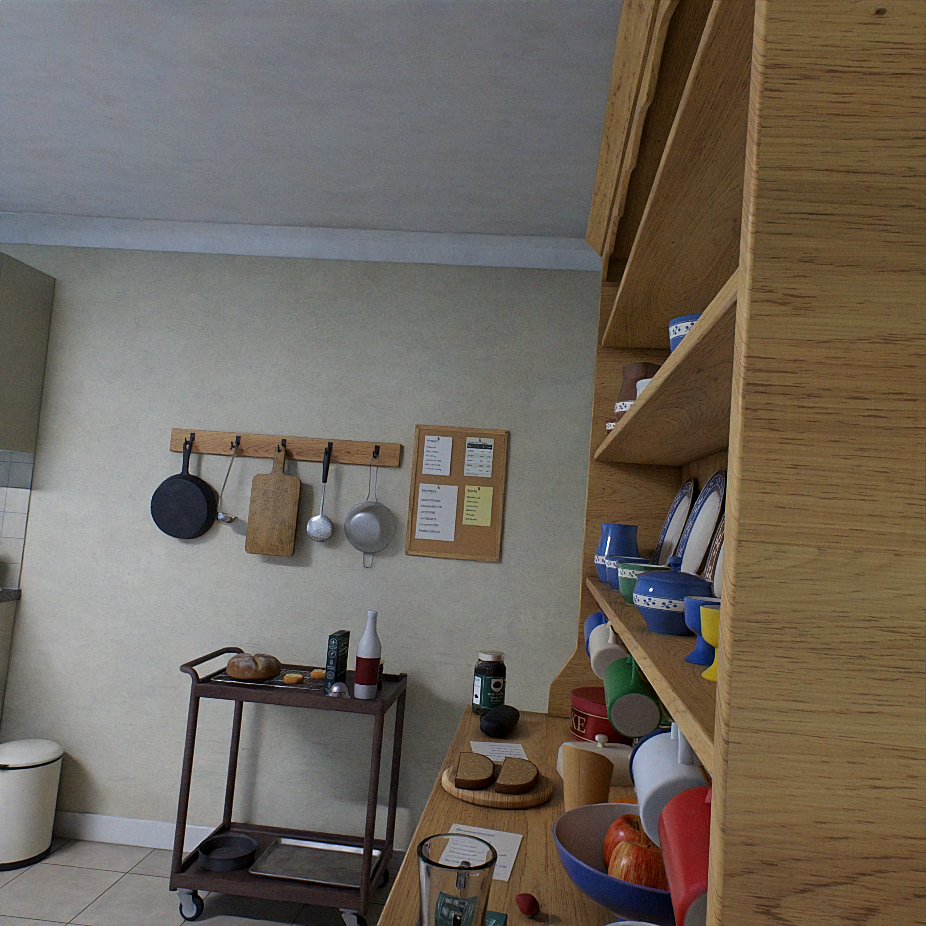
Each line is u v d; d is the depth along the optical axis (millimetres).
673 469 1834
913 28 416
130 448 3064
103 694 2995
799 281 411
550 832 1150
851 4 420
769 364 409
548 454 2899
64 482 3080
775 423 407
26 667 3034
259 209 2832
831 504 401
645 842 940
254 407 3028
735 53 696
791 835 390
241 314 3063
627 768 1382
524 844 1101
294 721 2914
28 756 2738
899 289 406
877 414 402
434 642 2886
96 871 2718
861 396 404
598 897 853
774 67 422
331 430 2990
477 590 2885
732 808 394
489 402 2937
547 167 2314
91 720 2992
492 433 2911
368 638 2536
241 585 2976
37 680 3026
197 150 2391
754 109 426
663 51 1053
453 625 2884
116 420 3079
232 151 2377
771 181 417
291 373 3024
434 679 2875
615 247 1800
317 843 2731
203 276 3091
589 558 1837
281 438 2986
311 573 2953
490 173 2383
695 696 604
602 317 1880
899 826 386
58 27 1816
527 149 2211
